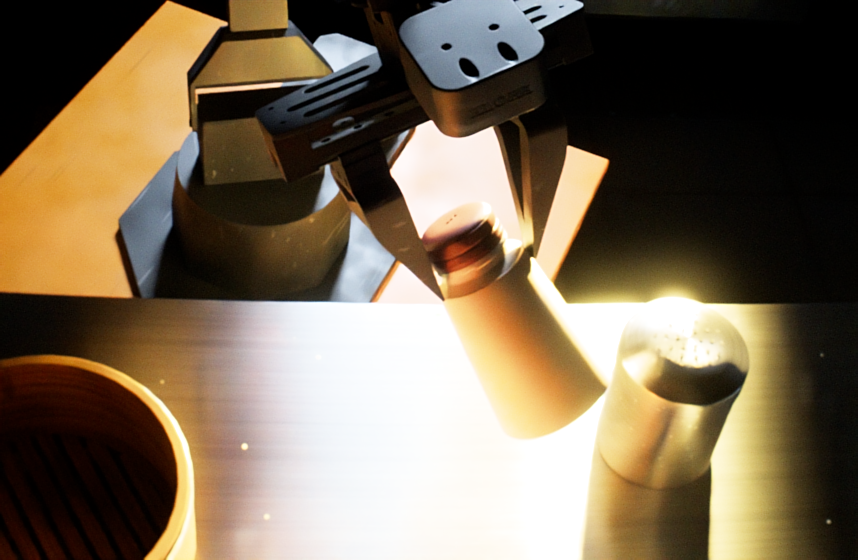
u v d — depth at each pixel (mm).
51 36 2169
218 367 758
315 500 698
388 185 596
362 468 718
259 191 974
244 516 685
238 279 978
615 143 2127
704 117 2197
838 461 752
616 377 709
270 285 984
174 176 1074
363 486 709
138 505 669
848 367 807
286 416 738
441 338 794
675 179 2079
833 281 1946
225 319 785
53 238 1019
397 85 588
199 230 966
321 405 747
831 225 2036
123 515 675
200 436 720
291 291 998
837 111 2427
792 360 808
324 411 744
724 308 836
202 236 967
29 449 685
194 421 727
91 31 2191
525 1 647
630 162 2097
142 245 1015
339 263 1026
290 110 603
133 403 667
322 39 1156
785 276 1945
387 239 604
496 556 684
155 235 1024
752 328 825
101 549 646
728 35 2375
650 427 695
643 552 695
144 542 652
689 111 2383
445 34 525
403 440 735
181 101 1155
